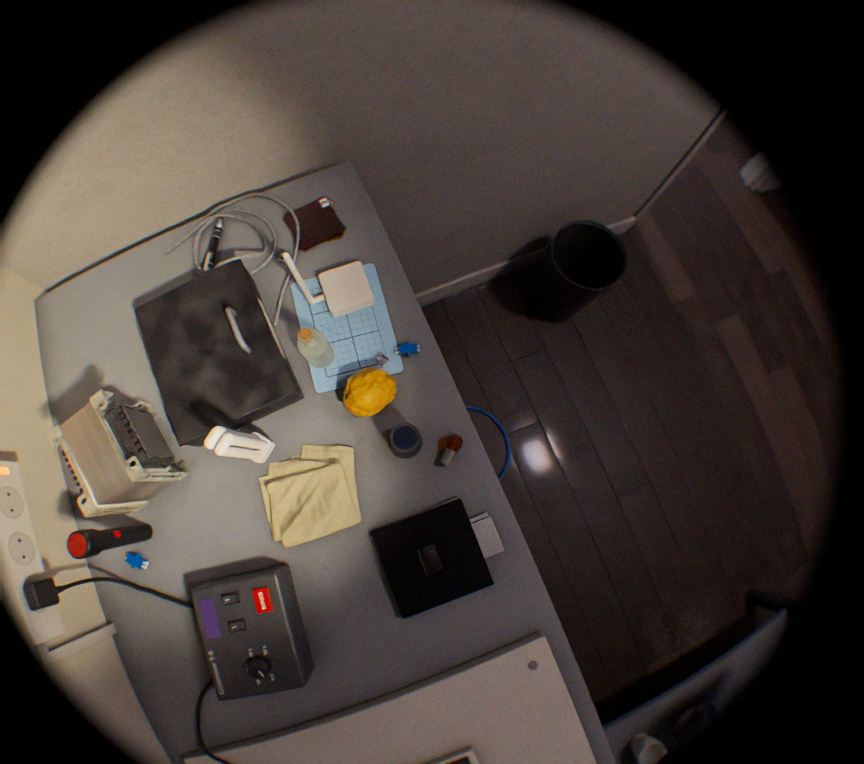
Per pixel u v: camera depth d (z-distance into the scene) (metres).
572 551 1.279
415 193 0.828
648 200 1.290
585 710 0.481
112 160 0.473
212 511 0.530
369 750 0.456
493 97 0.637
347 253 0.591
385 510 0.528
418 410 0.550
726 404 1.354
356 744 0.458
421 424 0.547
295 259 0.590
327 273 0.562
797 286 1.436
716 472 1.314
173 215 0.621
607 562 1.271
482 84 0.601
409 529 0.512
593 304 1.420
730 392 1.362
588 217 1.251
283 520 0.513
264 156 0.589
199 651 0.498
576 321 1.409
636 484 1.312
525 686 0.468
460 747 0.456
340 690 0.490
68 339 0.574
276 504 0.517
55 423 0.552
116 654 0.494
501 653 0.480
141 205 0.571
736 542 1.272
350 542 0.522
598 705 1.191
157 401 0.556
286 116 0.535
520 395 1.366
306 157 0.625
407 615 0.495
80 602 0.476
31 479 0.477
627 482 1.313
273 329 0.559
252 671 0.432
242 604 0.458
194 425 0.498
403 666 0.495
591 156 0.914
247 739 0.476
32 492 0.470
